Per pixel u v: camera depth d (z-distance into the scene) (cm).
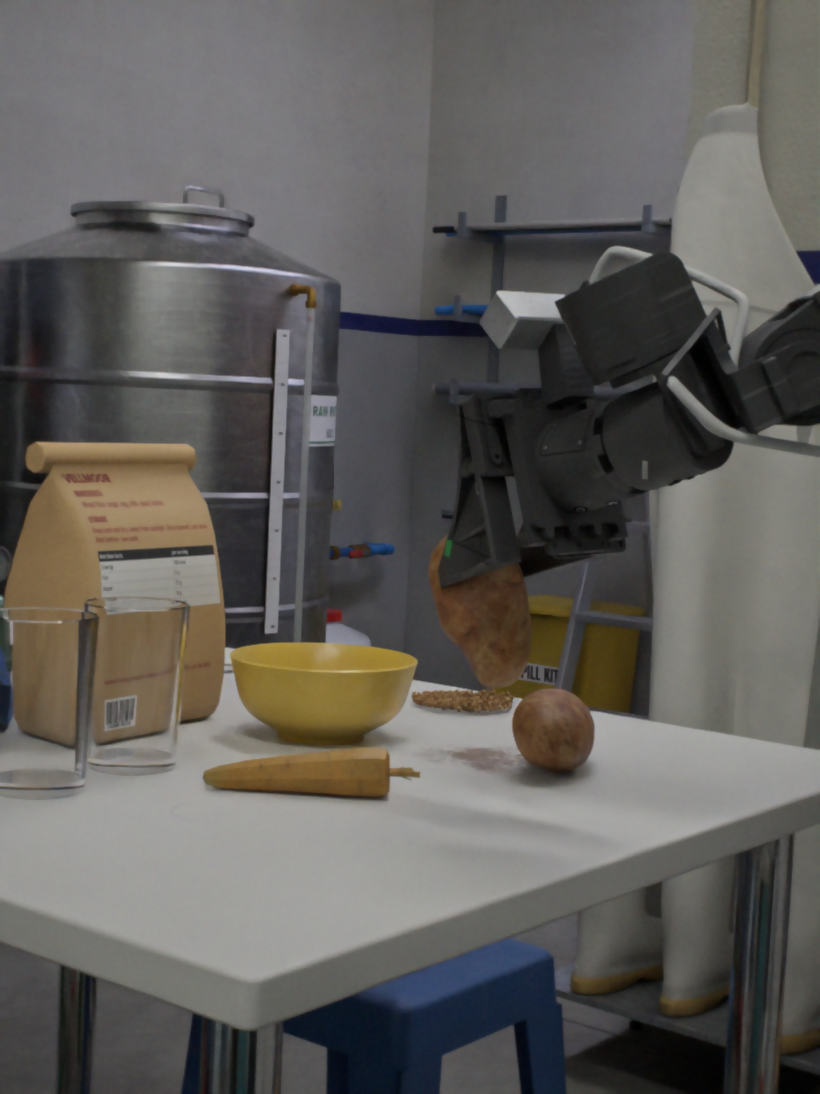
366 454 523.7
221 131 464.4
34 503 125.9
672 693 259.7
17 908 84.7
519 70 511.9
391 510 535.5
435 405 535.9
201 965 76.9
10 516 357.8
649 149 485.5
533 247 511.1
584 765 123.5
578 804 111.2
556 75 503.9
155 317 346.1
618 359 93.8
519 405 101.3
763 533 266.4
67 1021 176.9
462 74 524.9
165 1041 265.4
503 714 142.5
